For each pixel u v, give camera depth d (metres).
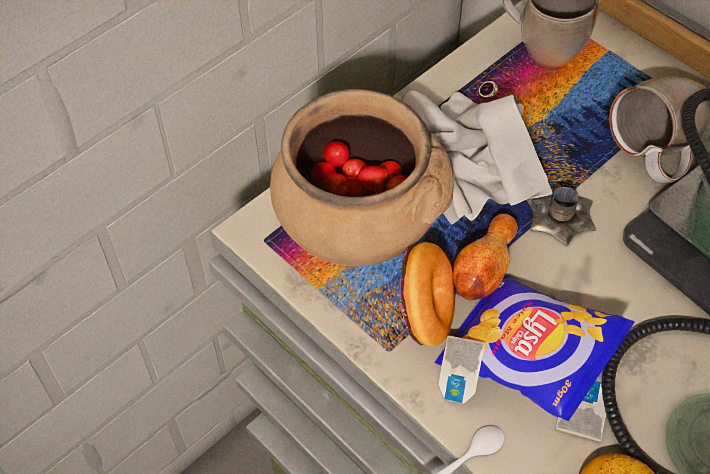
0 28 0.982
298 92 1.421
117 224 1.305
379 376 1.037
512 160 1.113
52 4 1.009
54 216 1.207
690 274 1.086
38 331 1.325
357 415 1.219
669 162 1.192
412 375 1.038
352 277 1.103
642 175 1.181
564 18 1.276
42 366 1.382
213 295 1.599
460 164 1.173
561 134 1.216
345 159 1.099
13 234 1.175
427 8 1.533
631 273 1.106
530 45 1.235
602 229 1.139
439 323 1.010
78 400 1.501
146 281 1.436
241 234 1.138
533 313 1.015
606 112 1.235
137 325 1.491
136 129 1.217
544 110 1.236
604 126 1.223
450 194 1.032
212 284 1.577
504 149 1.107
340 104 1.051
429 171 1.028
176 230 1.411
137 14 1.102
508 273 1.107
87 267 1.316
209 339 1.682
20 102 1.058
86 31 1.064
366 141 1.125
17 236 1.182
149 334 1.532
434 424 1.007
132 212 1.313
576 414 1.006
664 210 1.127
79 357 1.432
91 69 1.102
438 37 1.612
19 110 1.064
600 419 1.005
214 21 1.199
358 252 1.007
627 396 1.024
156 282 1.456
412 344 1.058
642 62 1.283
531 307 1.023
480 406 1.018
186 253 1.469
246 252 1.124
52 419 1.481
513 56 1.289
